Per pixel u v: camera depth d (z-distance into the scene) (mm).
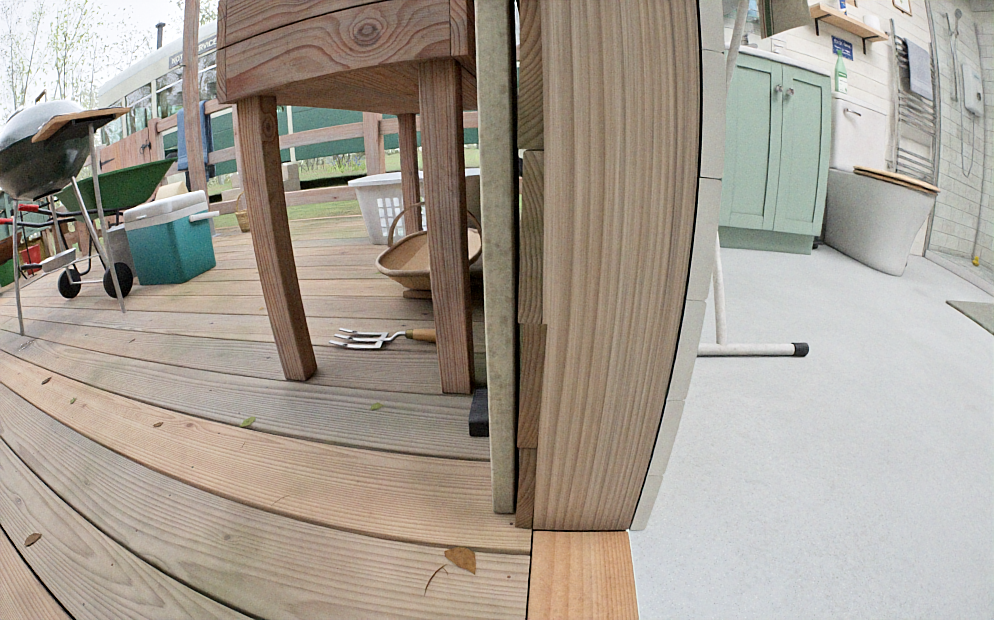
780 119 1219
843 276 1200
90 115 744
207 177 2401
